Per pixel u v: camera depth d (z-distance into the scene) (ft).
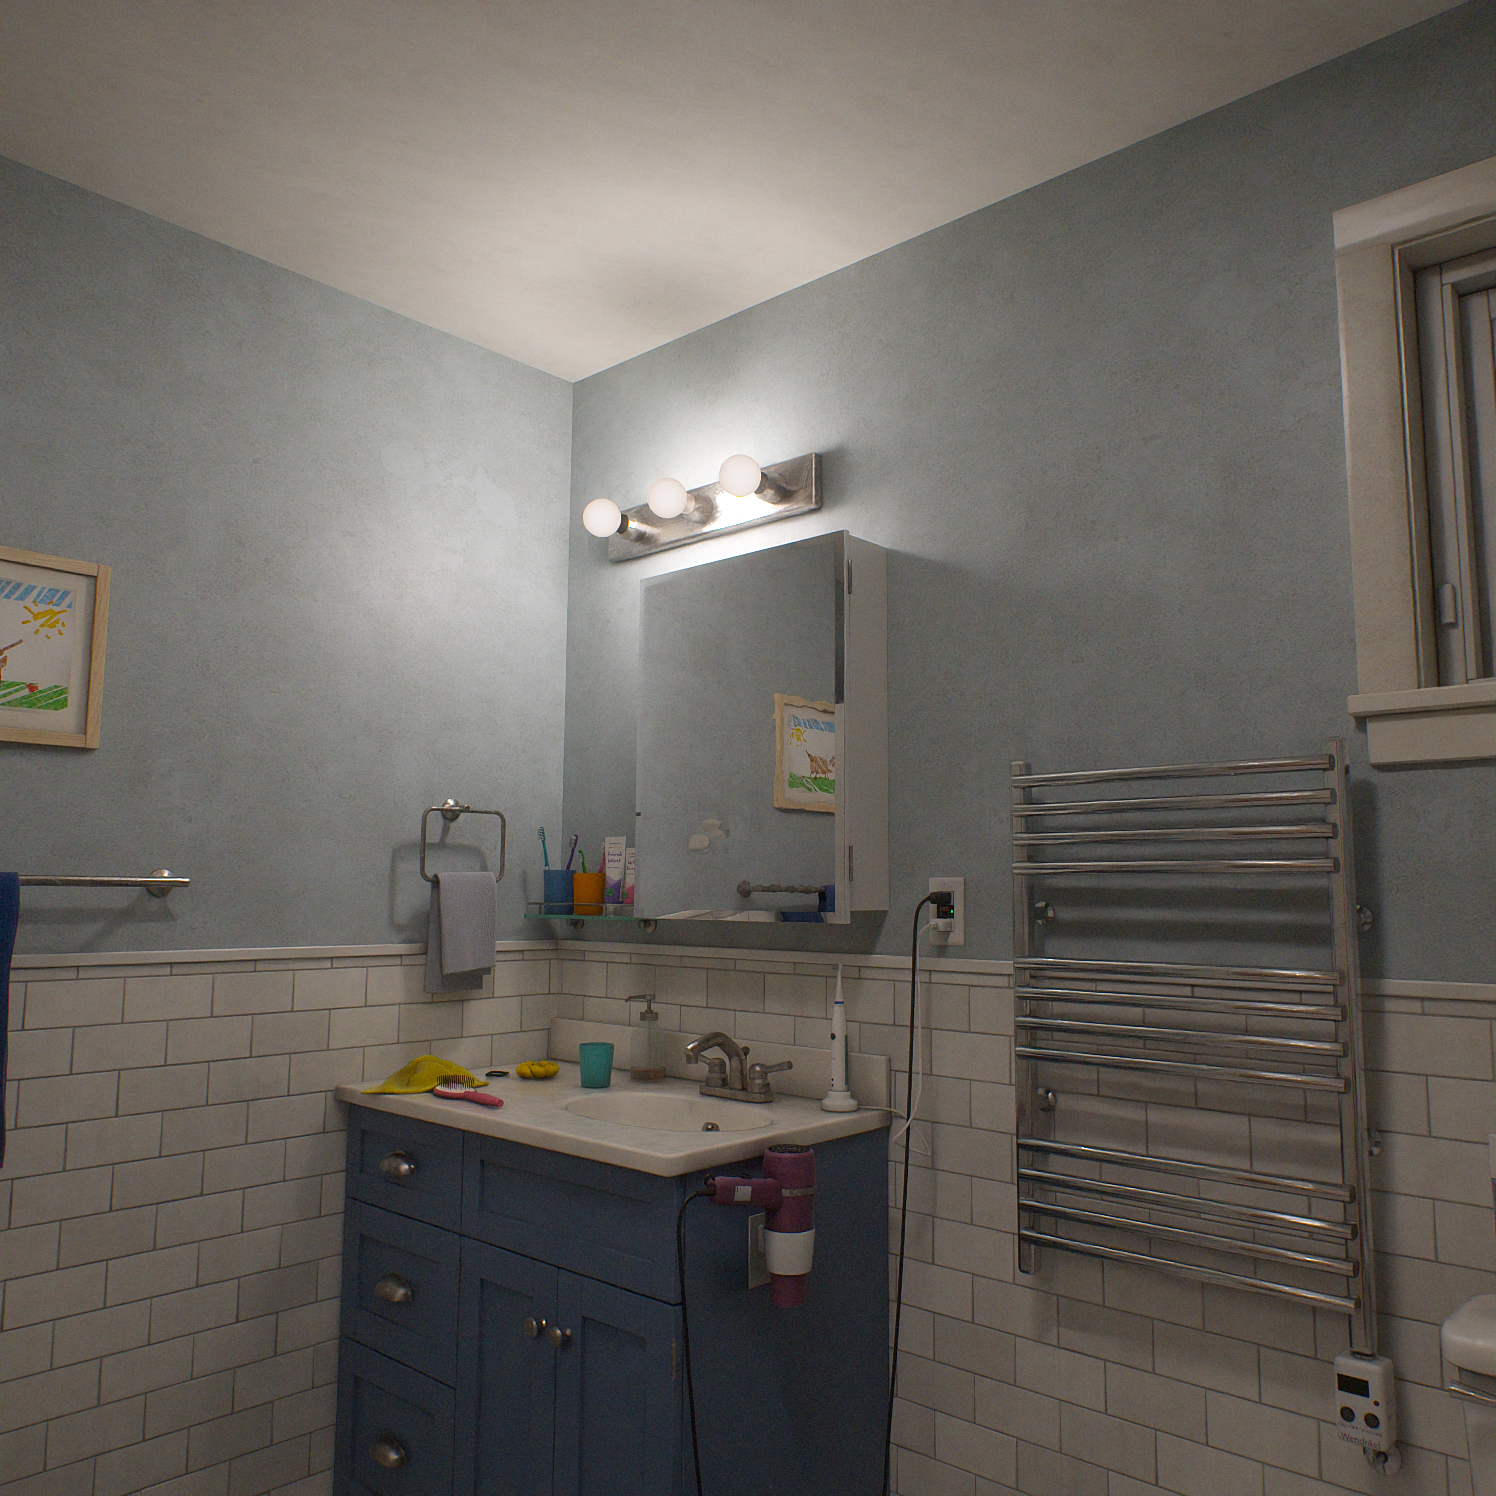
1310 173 5.806
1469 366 5.628
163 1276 6.795
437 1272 6.900
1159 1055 5.894
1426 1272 5.046
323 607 7.842
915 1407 6.628
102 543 6.863
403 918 8.105
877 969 7.064
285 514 7.694
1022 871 6.151
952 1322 6.521
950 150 6.528
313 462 7.864
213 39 5.704
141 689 6.963
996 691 6.718
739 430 8.262
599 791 8.900
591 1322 6.007
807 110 6.202
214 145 6.522
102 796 6.764
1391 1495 5.056
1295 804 5.298
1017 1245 6.308
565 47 5.749
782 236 7.400
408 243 7.506
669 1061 8.030
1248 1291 5.236
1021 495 6.724
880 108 6.182
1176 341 6.191
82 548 6.782
